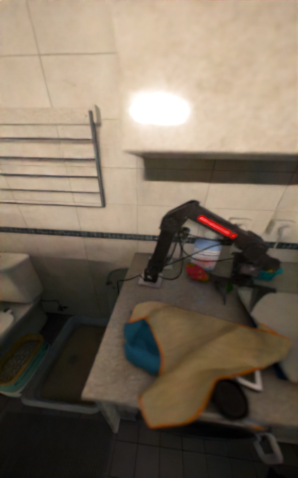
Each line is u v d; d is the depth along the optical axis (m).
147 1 0.236
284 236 0.778
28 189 0.726
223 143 0.324
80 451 0.719
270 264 0.470
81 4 0.443
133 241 0.879
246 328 0.487
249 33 0.243
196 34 0.249
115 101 0.553
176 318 0.466
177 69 0.272
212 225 0.460
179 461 0.702
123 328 0.476
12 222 0.884
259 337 0.434
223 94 0.284
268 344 0.414
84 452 0.716
